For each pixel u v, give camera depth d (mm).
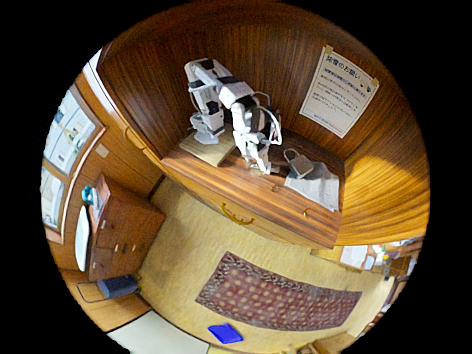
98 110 269
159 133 298
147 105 202
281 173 325
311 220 269
